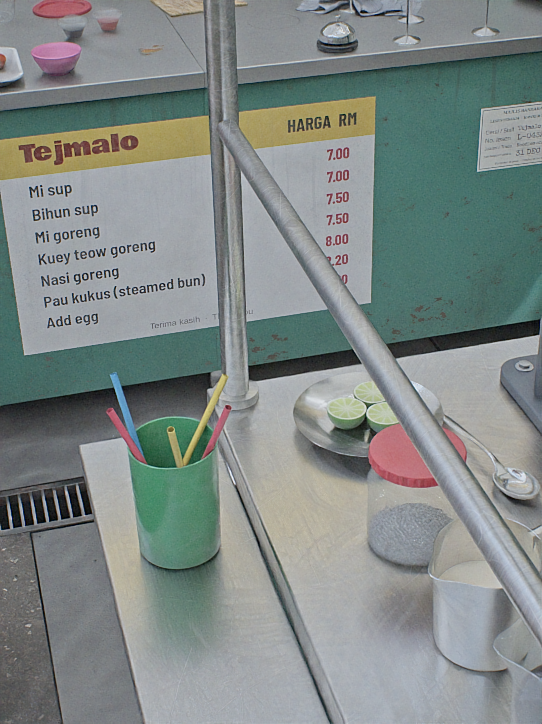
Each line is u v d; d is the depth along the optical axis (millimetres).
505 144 2786
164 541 1252
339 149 2684
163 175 2607
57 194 2566
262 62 2536
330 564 1223
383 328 2956
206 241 2713
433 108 2693
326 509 1295
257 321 2853
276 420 1434
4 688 2244
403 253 2863
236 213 1336
